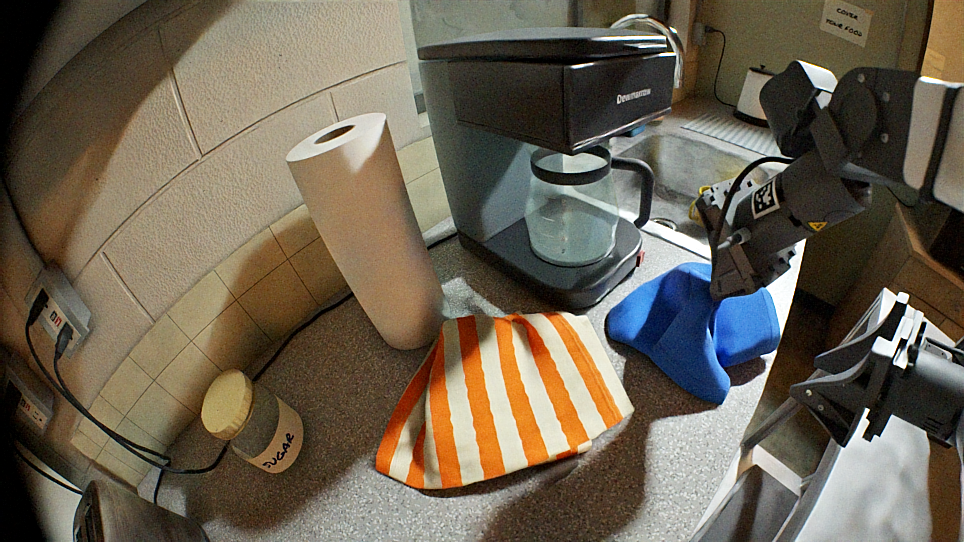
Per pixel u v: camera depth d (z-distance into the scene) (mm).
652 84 321
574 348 406
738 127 1035
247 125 264
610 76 263
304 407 339
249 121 264
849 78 120
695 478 295
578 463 314
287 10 224
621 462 314
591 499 287
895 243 937
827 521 230
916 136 87
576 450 316
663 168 1010
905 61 649
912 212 928
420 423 338
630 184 950
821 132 149
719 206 258
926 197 89
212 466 235
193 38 138
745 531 704
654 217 915
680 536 253
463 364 360
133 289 175
